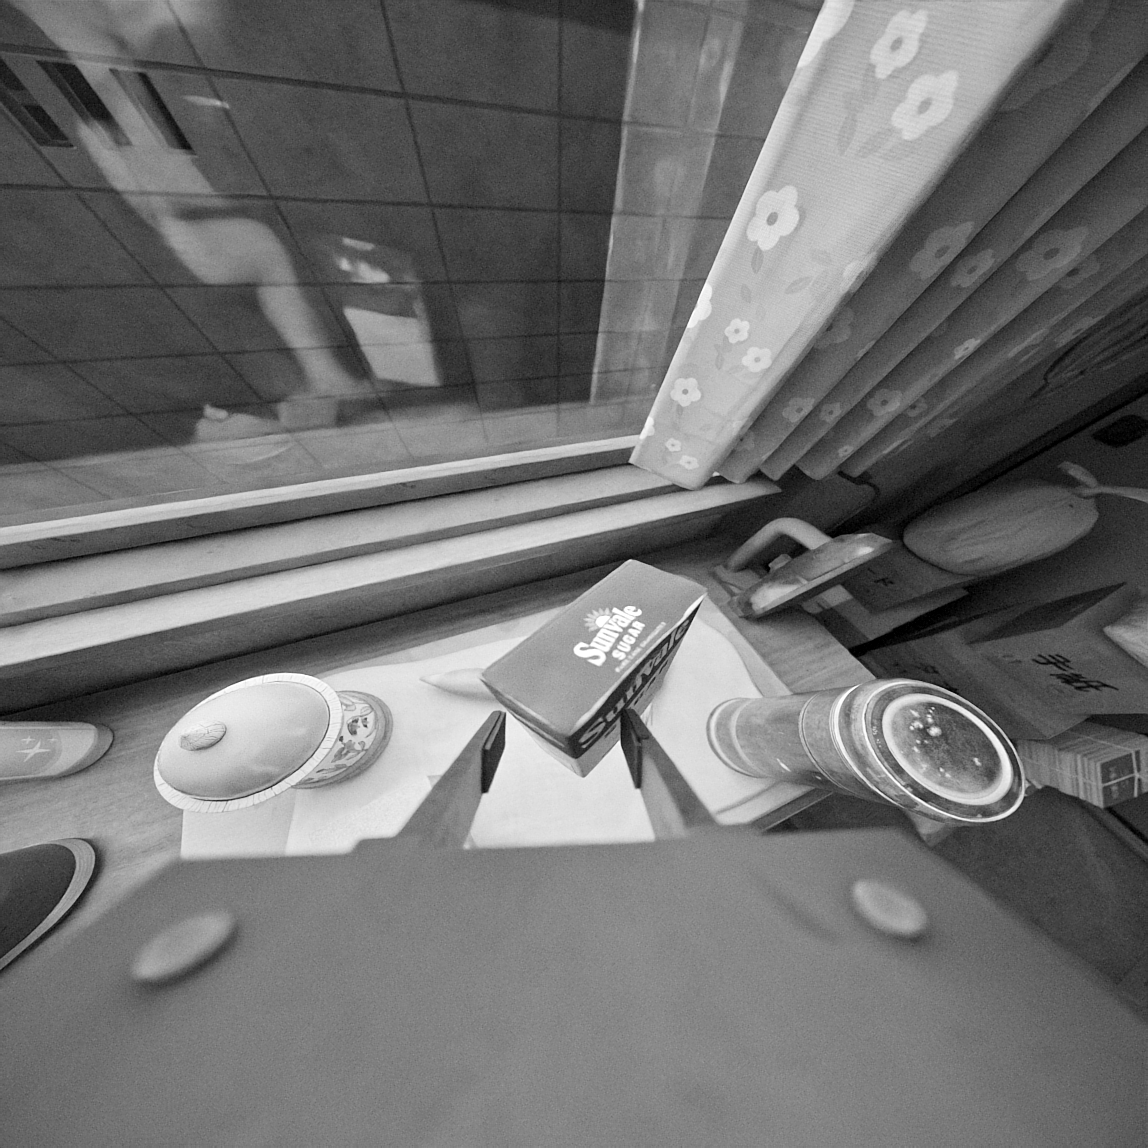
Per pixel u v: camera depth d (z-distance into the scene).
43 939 0.281
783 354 0.224
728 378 0.253
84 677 0.378
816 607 0.863
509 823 0.325
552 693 0.106
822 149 0.157
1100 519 0.812
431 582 0.447
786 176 0.168
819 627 0.518
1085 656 0.634
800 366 0.263
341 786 0.331
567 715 0.101
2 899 0.251
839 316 0.229
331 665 0.428
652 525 0.419
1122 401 0.713
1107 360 0.413
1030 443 0.788
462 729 0.369
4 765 0.291
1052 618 0.705
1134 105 0.148
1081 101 0.138
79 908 0.292
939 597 0.872
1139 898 0.923
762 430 0.315
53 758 0.318
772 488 0.461
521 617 0.488
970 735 0.201
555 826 0.326
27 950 0.277
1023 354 0.288
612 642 0.119
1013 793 0.185
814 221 0.174
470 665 0.410
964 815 0.178
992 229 0.192
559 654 0.116
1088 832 1.005
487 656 0.418
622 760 0.364
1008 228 0.187
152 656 0.386
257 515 0.318
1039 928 0.870
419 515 0.358
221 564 0.305
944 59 0.127
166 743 0.227
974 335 0.243
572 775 0.352
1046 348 0.303
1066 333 0.291
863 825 0.970
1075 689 0.668
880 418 0.311
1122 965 0.842
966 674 0.768
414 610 0.503
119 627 0.283
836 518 0.819
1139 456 0.733
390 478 0.342
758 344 0.227
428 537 0.355
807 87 0.147
